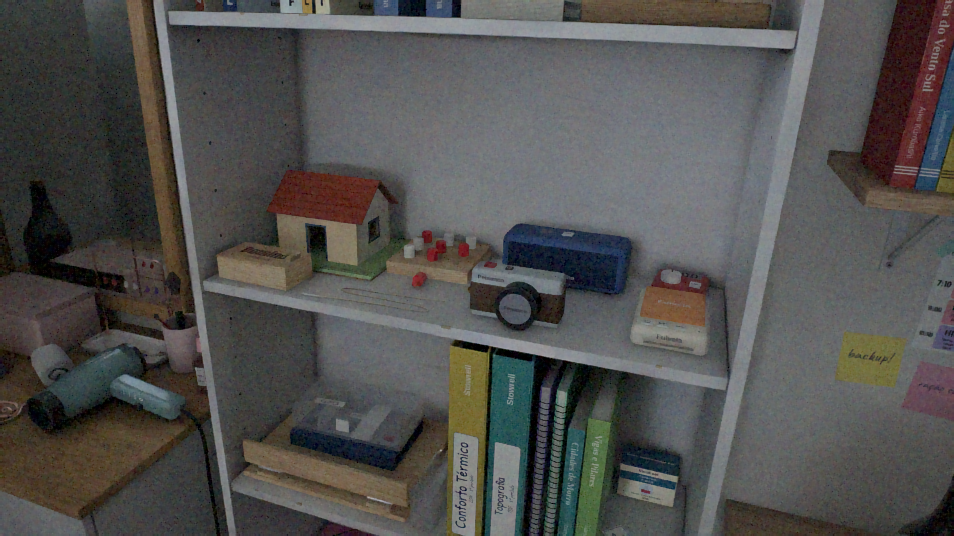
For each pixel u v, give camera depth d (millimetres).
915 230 796
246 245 893
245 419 994
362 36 933
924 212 595
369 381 1149
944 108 582
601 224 909
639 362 684
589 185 895
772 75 681
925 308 821
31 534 910
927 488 899
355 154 1003
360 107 972
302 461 950
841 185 807
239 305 939
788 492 973
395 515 915
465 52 890
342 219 878
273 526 1116
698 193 850
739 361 642
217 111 836
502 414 764
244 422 992
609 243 838
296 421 1083
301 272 856
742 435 967
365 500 942
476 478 811
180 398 1025
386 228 973
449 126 935
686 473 998
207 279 859
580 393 882
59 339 1198
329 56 961
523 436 765
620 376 834
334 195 903
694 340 692
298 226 913
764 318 896
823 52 765
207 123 822
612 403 775
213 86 822
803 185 822
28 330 1164
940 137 590
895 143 619
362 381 1155
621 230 902
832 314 864
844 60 760
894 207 602
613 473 1027
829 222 826
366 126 980
